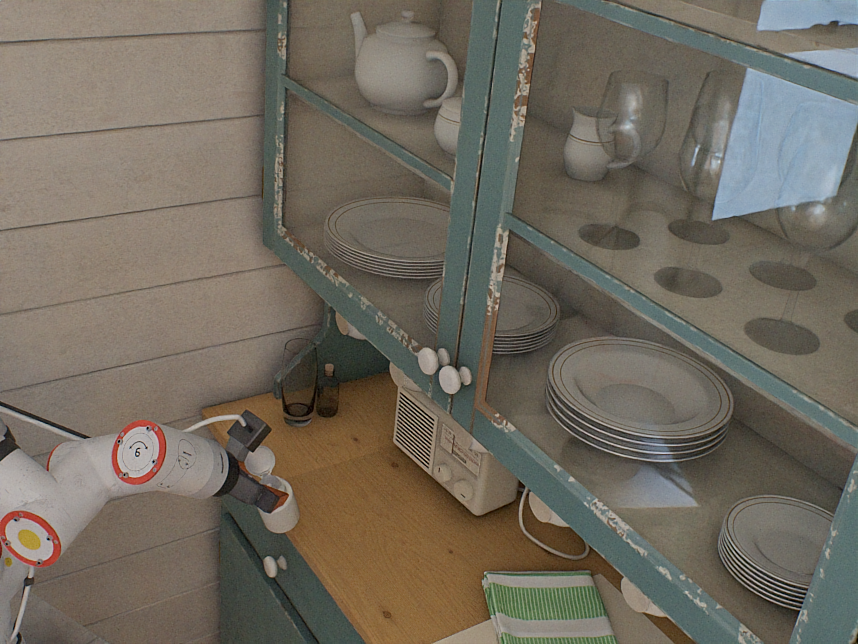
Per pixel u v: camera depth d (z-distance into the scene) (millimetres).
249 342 1862
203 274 1746
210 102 1612
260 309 1843
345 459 1755
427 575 1519
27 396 1670
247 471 1498
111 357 1722
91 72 1491
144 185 1615
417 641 1402
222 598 2009
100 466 1256
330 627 1558
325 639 1585
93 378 1721
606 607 1489
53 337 1648
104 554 1902
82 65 1480
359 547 1561
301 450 1767
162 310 1734
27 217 1536
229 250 1752
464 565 1545
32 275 1581
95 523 1859
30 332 1623
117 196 1599
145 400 1797
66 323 1649
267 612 1795
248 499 1371
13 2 1392
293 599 1672
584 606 1467
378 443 1805
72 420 1736
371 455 1772
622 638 1437
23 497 1180
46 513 1171
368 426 1849
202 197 1679
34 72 1448
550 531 1633
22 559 1199
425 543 1582
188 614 2088
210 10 1545
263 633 1835
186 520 1972
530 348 1406
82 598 1920
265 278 1819
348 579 1497
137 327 1723
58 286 1613
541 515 1330
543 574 1504
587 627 1435
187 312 1763
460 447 1622
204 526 2004
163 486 1248
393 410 1902
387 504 1657
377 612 1444
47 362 1662
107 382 1739
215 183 1680
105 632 1990
